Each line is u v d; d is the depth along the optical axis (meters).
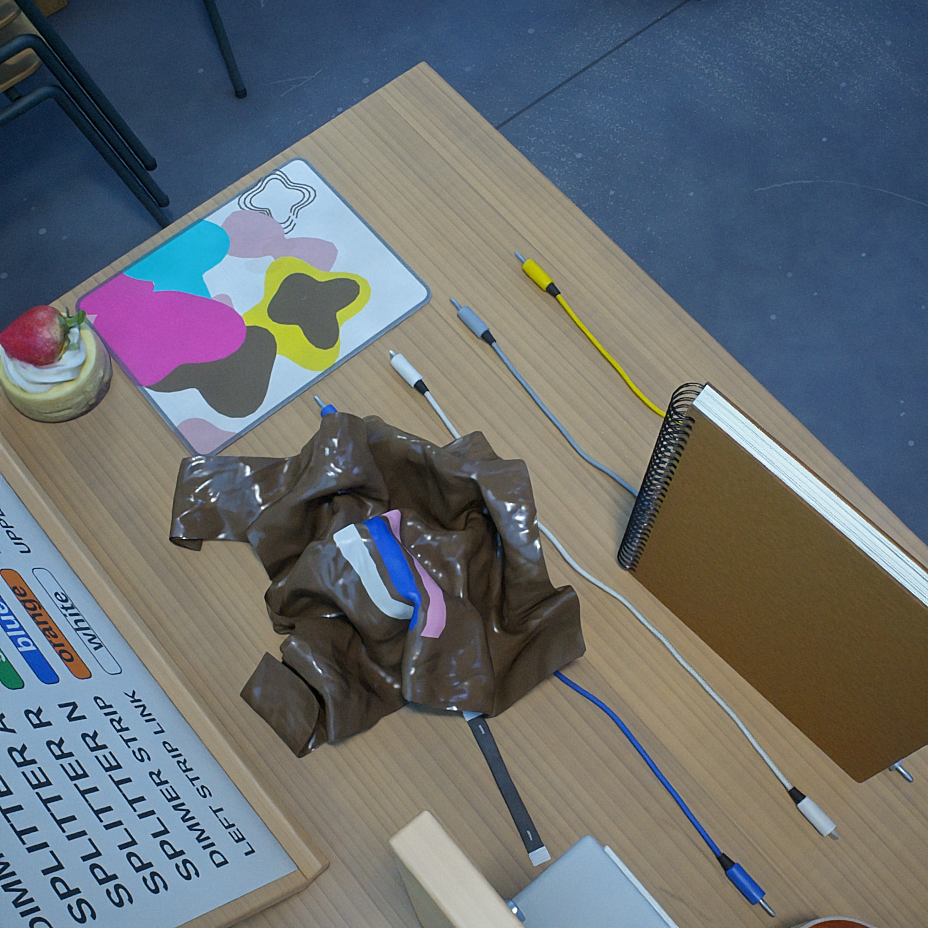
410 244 0.990
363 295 0.969
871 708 0.732
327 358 0.947
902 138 2.106
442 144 1.029
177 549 0.887
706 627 0.844
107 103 1.670
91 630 0.813
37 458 0.913
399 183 1.013
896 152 2.095
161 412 0.927
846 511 0.626
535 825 0.816
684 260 2.002
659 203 2.044
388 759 0.832
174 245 0.984
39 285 1.965
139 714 0.781
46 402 0.895
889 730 0.734
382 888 0.799
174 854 0.702
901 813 0.823
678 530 0.769
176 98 2.114
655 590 0.869
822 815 0.811
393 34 2.175
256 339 0.952
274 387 0.937
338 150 1.025
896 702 0.701
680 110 2.120
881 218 2.041
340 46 2.163
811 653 0.744
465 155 1.025
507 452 0.921
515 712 0.845
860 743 0.780
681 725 0.844
